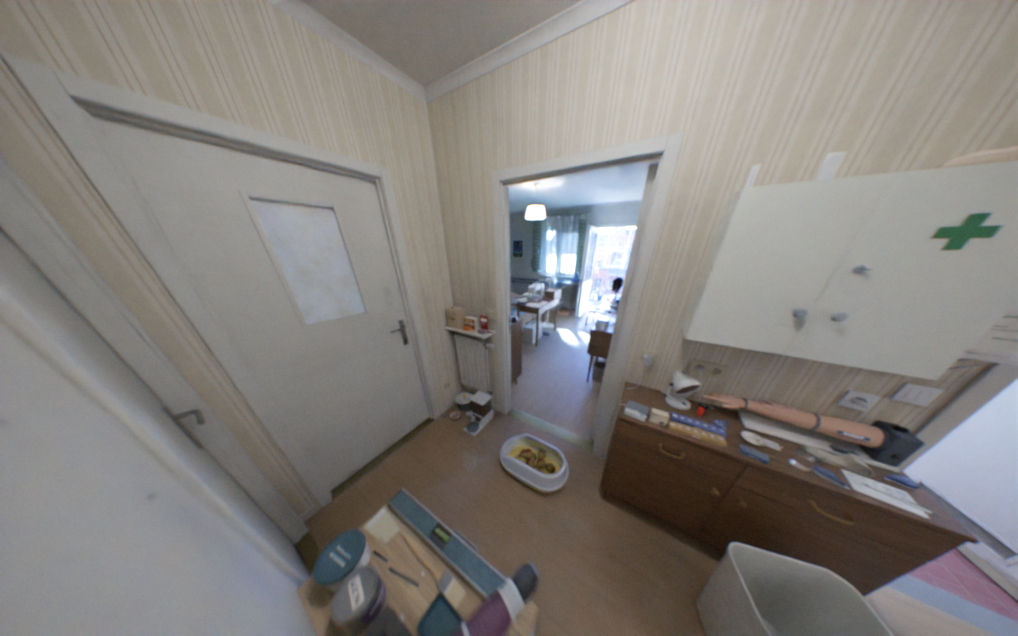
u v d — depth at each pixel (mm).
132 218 708
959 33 577
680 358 1208
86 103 626
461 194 1544
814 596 840
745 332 870
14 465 147
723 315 886
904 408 861
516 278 6709
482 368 2018
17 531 127
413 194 1486
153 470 289
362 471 1649
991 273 571
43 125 588
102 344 643
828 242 686
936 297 625
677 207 987
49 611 117
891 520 733
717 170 884
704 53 796
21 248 554
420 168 1488
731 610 814
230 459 951
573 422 2119
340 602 419
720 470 965
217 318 919
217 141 828
